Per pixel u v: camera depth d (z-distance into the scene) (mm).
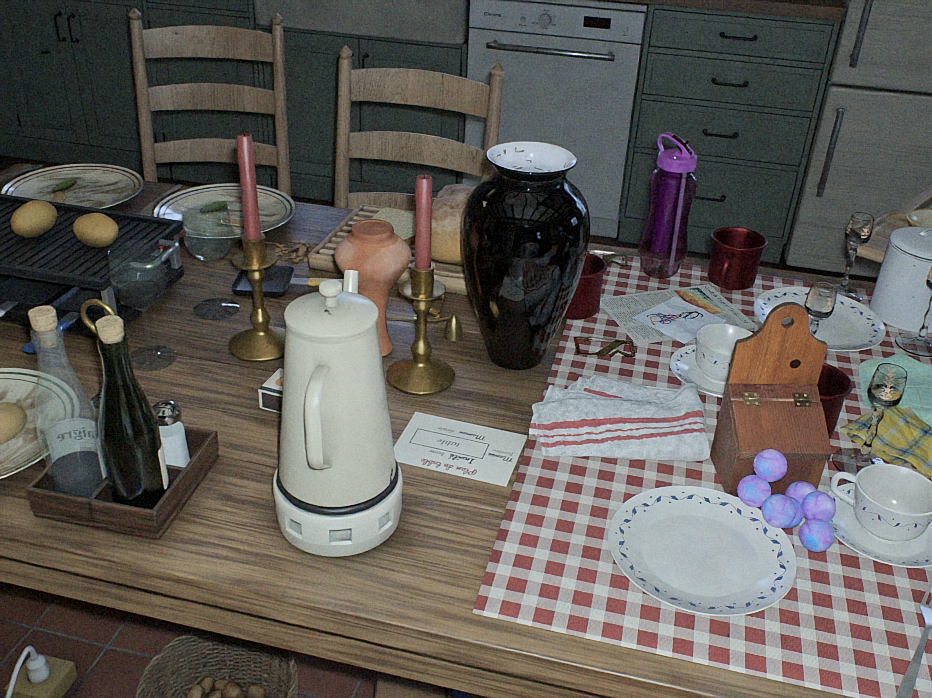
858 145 3012
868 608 940
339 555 965
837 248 3199
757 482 1020
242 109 2338
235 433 1147
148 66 3559
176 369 1264
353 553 968
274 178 3721
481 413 1205
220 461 1099
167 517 990
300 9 3257
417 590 937
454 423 1182
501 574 959
